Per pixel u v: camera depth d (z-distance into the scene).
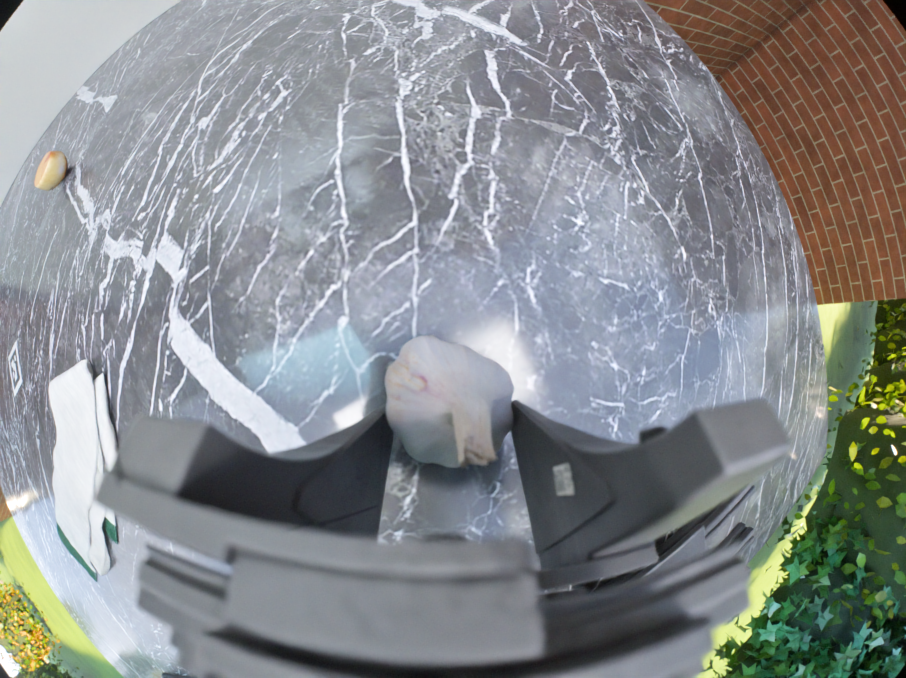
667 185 0.170
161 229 0.138
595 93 0.164
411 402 0.114
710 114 0.177
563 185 0.162
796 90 0.510
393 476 0.155
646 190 0.168
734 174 0.179
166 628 0.134
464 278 0.157
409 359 0.122
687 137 0.173
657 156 0.169
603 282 0.165
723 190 0.176
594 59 0.164
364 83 0.149
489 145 0.157
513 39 0.158
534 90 0.160
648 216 0.168
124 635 0.123
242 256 0.145
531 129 0.160
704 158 0.174
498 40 0.157
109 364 0.134
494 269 0.158
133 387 0.137
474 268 0.157
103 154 0.124
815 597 0.424
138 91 0.125
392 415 0.118
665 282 0.169
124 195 0.131
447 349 0.126
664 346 0.169
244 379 0.147
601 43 0.165
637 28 0.170
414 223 0.154
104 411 0.125
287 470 0.051
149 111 0.129
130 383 0.137
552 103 0.161
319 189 0.149
